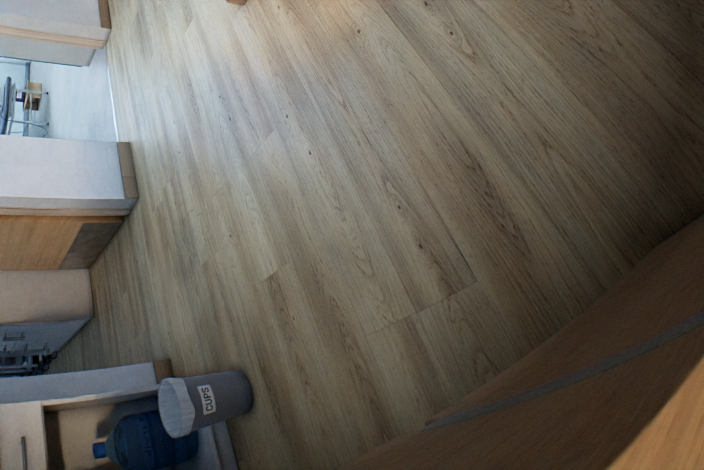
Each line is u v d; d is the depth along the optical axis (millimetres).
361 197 1163
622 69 654
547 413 135
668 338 130
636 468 67
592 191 658
